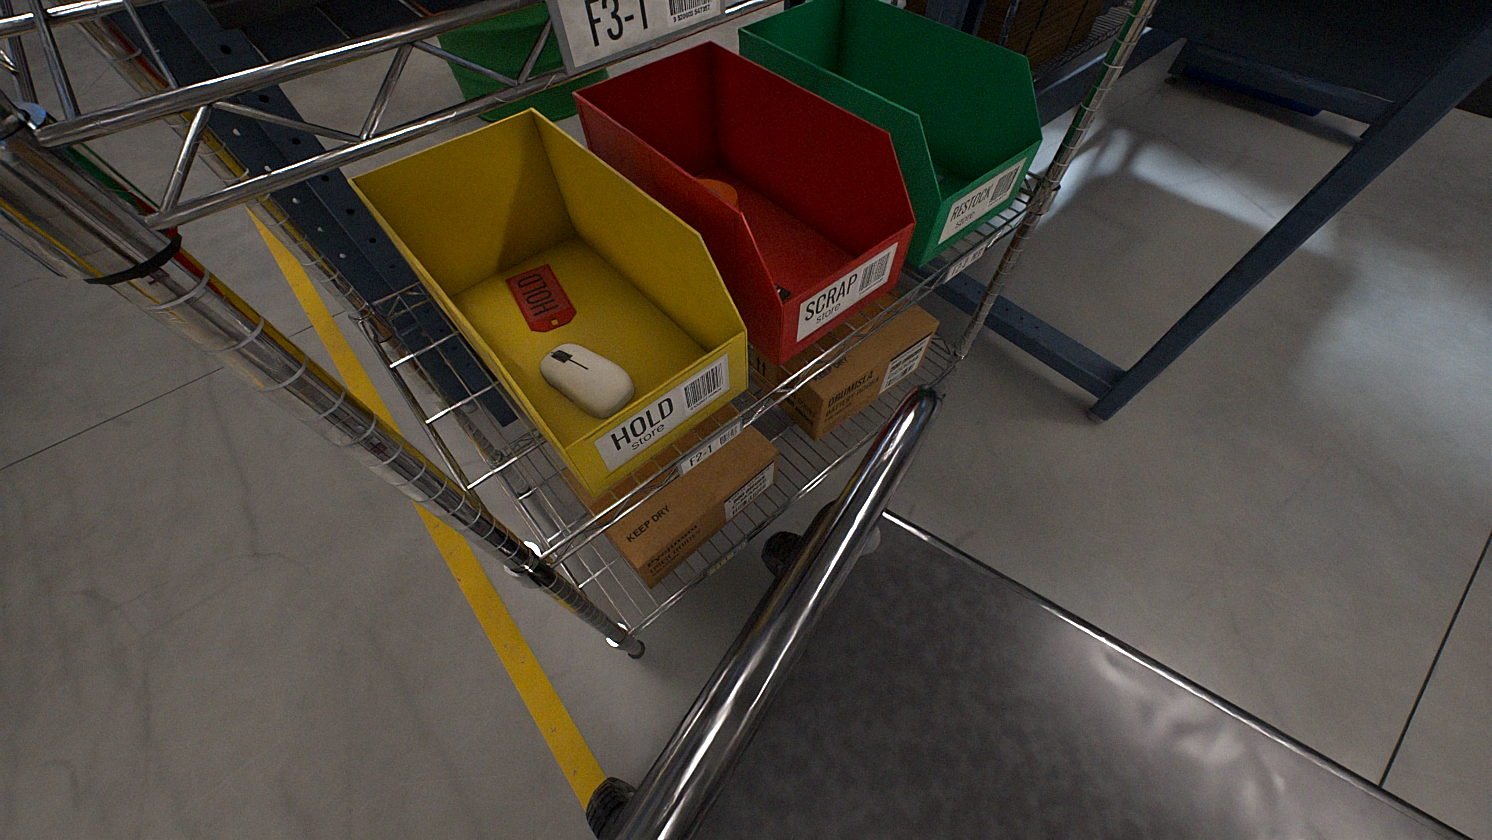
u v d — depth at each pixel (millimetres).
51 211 154
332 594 1027
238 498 1145
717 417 902
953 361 1130
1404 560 1024
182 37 608
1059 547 1050
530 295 669
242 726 907
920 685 661
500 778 858
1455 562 1020
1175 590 1000
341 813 837
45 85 2204
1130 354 1317
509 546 438
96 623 1007
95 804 852
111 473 1185
